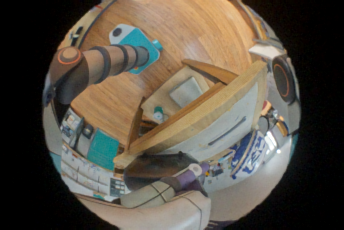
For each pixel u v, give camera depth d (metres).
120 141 1.750
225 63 0.816
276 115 1.545
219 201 1.009
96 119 1.185
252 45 0.510
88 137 1.167
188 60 0.646
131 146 0.463
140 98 1.053
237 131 0.242
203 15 0.386
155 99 0.812
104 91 0.880
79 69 0.058
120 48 0.191
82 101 0.862
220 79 0.252
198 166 0.073
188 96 0.802
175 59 0.783
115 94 0.948
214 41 0.627
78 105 0.880
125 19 0.345
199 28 0.528
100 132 1.322
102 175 0.992
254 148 0.200
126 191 1.134
